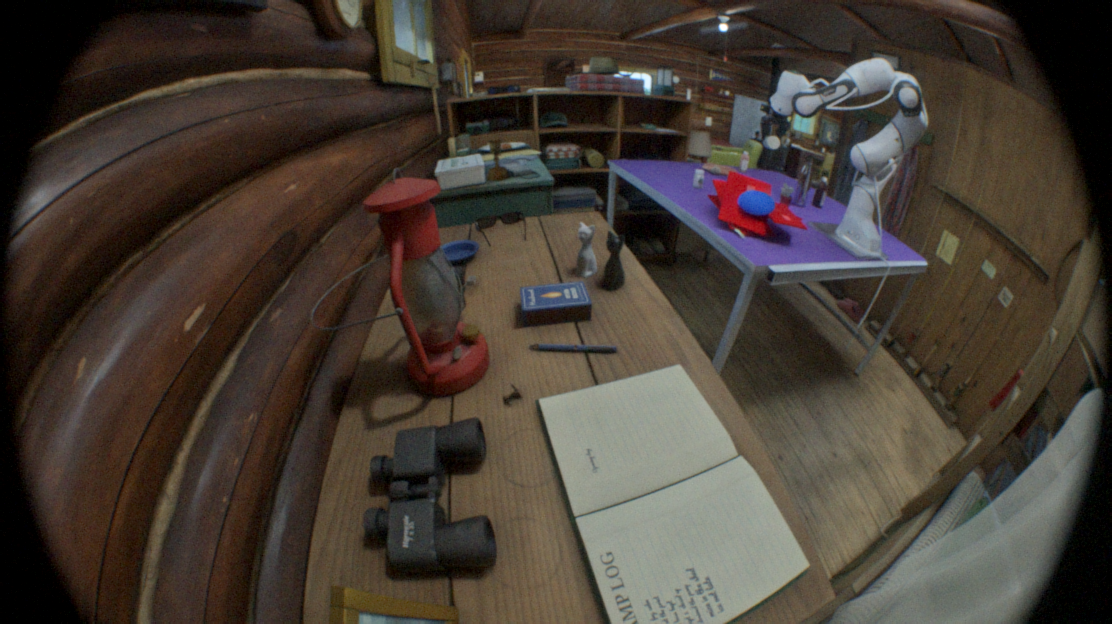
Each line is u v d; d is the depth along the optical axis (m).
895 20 1.450
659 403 0.407
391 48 0.614
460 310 0.411
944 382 1.139
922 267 0.881
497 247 0.799
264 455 0.255
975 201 0.716
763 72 4.589
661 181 1.355
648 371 0.469
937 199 1.025
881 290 1.693
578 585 0.256
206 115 0.157
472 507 0.321
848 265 0.787
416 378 0.430
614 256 0.599
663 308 0.586
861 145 0.687
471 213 1.021
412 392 0.448
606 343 0.518
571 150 1.815
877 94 1.190
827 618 0.426
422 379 0.424
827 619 0.424
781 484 0.312
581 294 0.561
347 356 0.526
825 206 1.303
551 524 0.306
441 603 0.237
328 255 0.493
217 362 0.227
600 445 0.365
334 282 0.479
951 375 1.080
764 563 0.233
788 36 3.153
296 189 0.363
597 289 0.638
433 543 0.248
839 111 5.039
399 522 0.261
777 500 0.298
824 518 0.910
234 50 0.167
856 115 1.460
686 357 0.487
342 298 0.507
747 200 0.873
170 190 0.141
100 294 0.081
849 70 0.544
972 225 0.789
